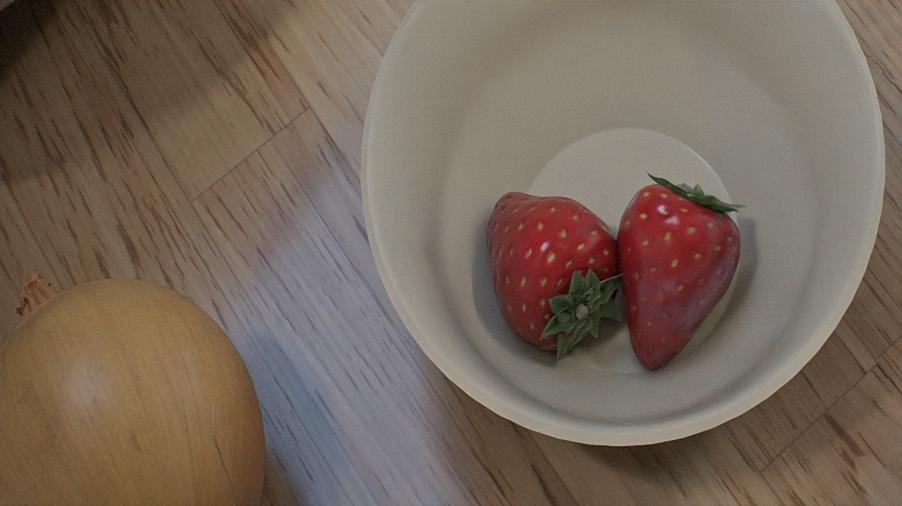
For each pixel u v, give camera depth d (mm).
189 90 540
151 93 540
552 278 470
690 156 516
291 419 497
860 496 482
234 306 511
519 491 486
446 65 493
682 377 482
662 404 473
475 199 502
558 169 516
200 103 538
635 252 474
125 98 540
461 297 484
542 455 490
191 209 524
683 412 461
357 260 516
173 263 517
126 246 520
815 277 471
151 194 527
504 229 483
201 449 430
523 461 490
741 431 491
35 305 469
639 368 491
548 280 470
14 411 424
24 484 420
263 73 542
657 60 515
